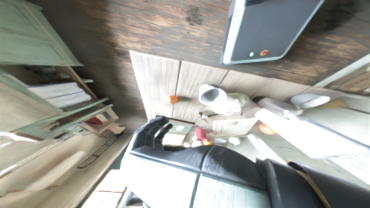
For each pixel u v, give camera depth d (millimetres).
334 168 786
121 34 709
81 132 1270
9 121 612
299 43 685
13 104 610
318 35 641
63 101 815
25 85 606
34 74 917
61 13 632
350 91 751
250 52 574
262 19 452
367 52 704
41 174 1175
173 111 421
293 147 946
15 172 963
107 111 1570
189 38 702
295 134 245
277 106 234
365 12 544
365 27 595
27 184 1074
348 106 826
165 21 632
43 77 975
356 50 698
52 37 711
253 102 337
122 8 594
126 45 769
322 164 798
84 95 979
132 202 1369
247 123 453
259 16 445
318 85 940
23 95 639
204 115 431
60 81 921
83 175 1585
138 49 789
